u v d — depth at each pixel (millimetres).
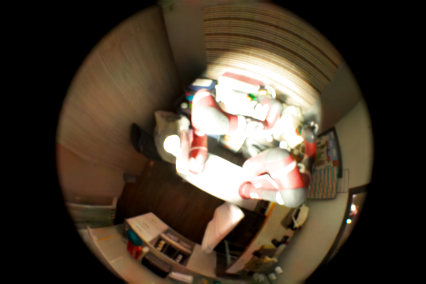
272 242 475
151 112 1246
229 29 341
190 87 919
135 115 979
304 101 642
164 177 1559
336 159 387
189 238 1128
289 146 889
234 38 441
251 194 637
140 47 348
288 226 507
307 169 254
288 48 267
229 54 664
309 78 378
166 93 1315
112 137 724
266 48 409
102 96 347
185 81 1401
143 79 766
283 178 221
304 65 306
